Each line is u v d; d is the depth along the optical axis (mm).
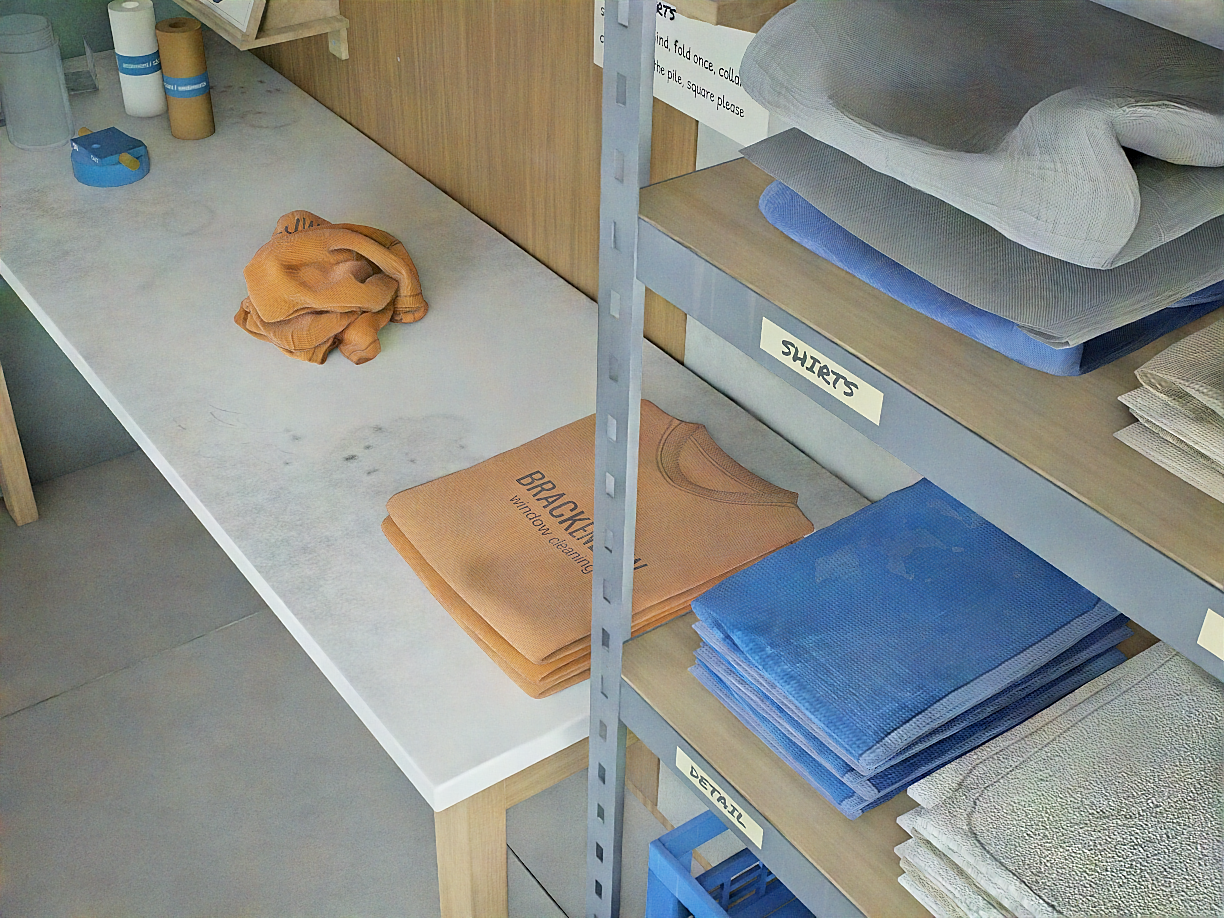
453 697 1356
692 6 1197
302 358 1781
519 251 2019
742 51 1537
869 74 874
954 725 1111
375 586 1474
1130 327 859
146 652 2548
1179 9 510
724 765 1137
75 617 2613
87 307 1880
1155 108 759
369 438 1671
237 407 1713
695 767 1155
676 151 1688
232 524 1545
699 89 1614
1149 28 1050
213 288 1924
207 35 2612
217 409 1709
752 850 1127
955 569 1208
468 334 1849
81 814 2268
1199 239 850
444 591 1422
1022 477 769
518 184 1994
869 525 1237
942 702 1086
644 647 1237
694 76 1614
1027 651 1131
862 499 1601
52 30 2504
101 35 2555
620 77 954
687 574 1407
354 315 1817
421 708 1344
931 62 896
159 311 1876
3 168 2184
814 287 904
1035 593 1185
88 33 2541
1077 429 791
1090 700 1074
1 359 2737
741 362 1720
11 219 2061
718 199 994
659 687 1201
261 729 2413
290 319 1806
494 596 1383
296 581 1477
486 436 1678
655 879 1333
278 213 2091
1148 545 717
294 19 2211
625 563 1197
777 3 1209
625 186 968
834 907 1059
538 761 1387
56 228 2043
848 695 1086
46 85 2426
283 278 1769
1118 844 975
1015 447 777
